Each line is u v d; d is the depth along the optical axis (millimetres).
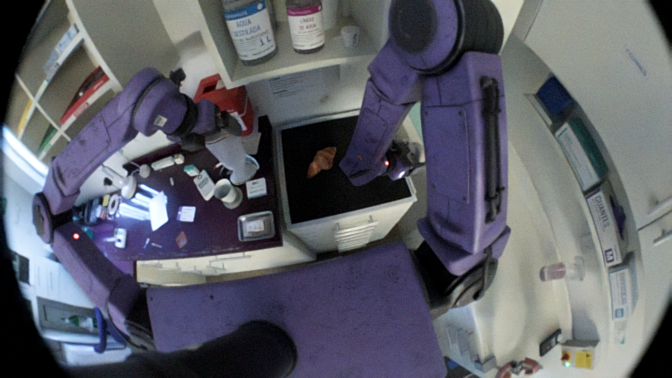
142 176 708
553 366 378
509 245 637
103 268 155
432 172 209
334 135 871
